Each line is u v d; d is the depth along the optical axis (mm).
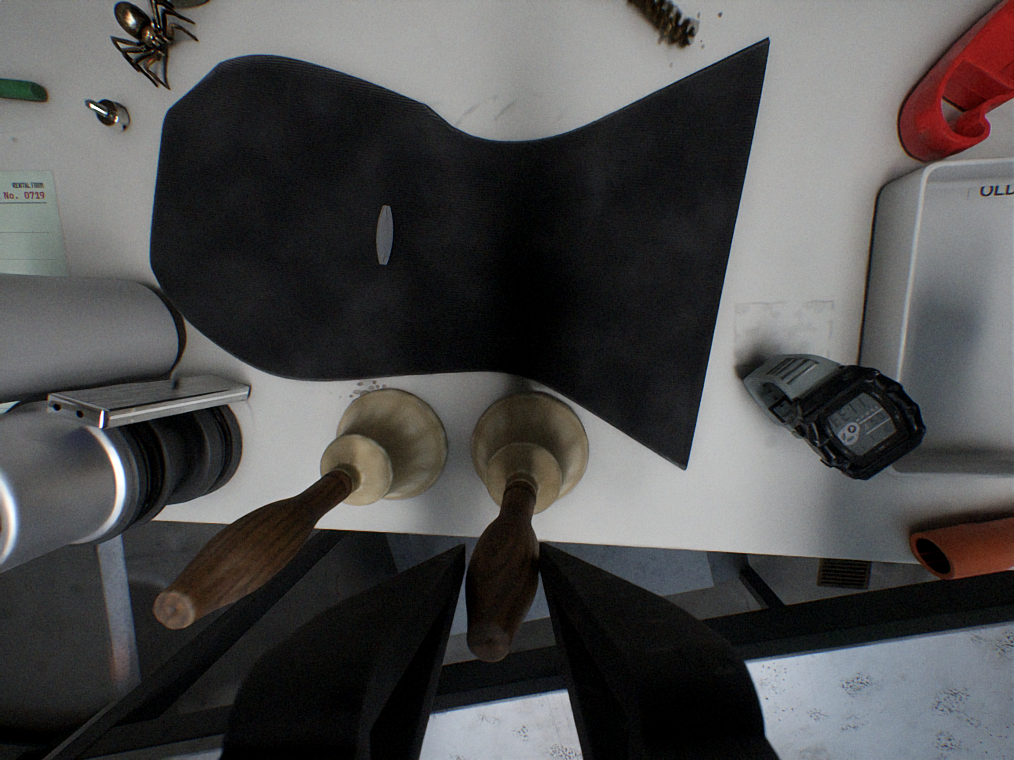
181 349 271
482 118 233
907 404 171
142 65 245
